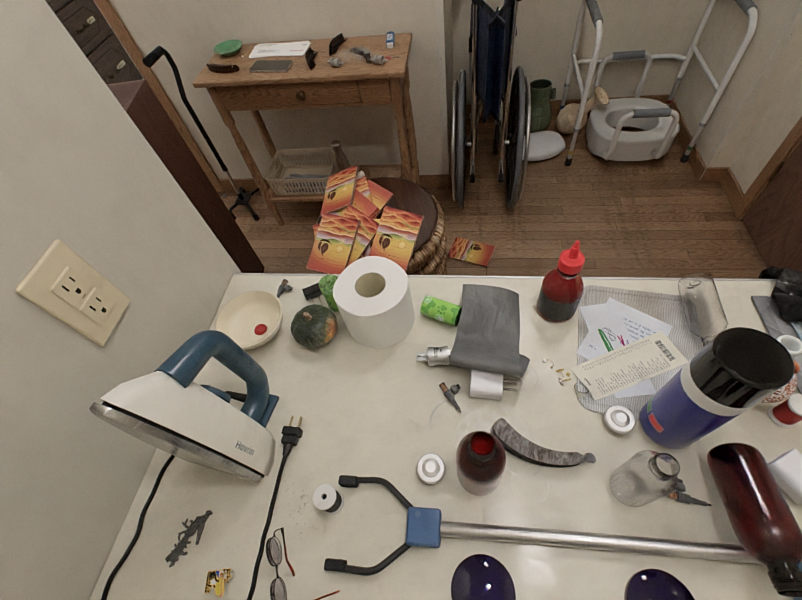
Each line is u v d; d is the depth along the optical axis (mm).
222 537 512
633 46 2146
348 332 665
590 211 1986
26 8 412
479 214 2052
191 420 424
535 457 504
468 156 2324
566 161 2174
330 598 465
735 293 634
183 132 2060
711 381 388
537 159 2194
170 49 1743
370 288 638
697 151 2030
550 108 2241
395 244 1290
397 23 1577
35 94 421
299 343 635
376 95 1521
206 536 515
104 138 498
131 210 538
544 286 597
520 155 1618
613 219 1942
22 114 409
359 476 536
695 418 434
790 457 474
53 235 440
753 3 1630
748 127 1786
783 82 1627
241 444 487
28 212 416
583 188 2082
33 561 429
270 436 560
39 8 424
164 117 1329
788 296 580
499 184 2164
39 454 431
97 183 490
